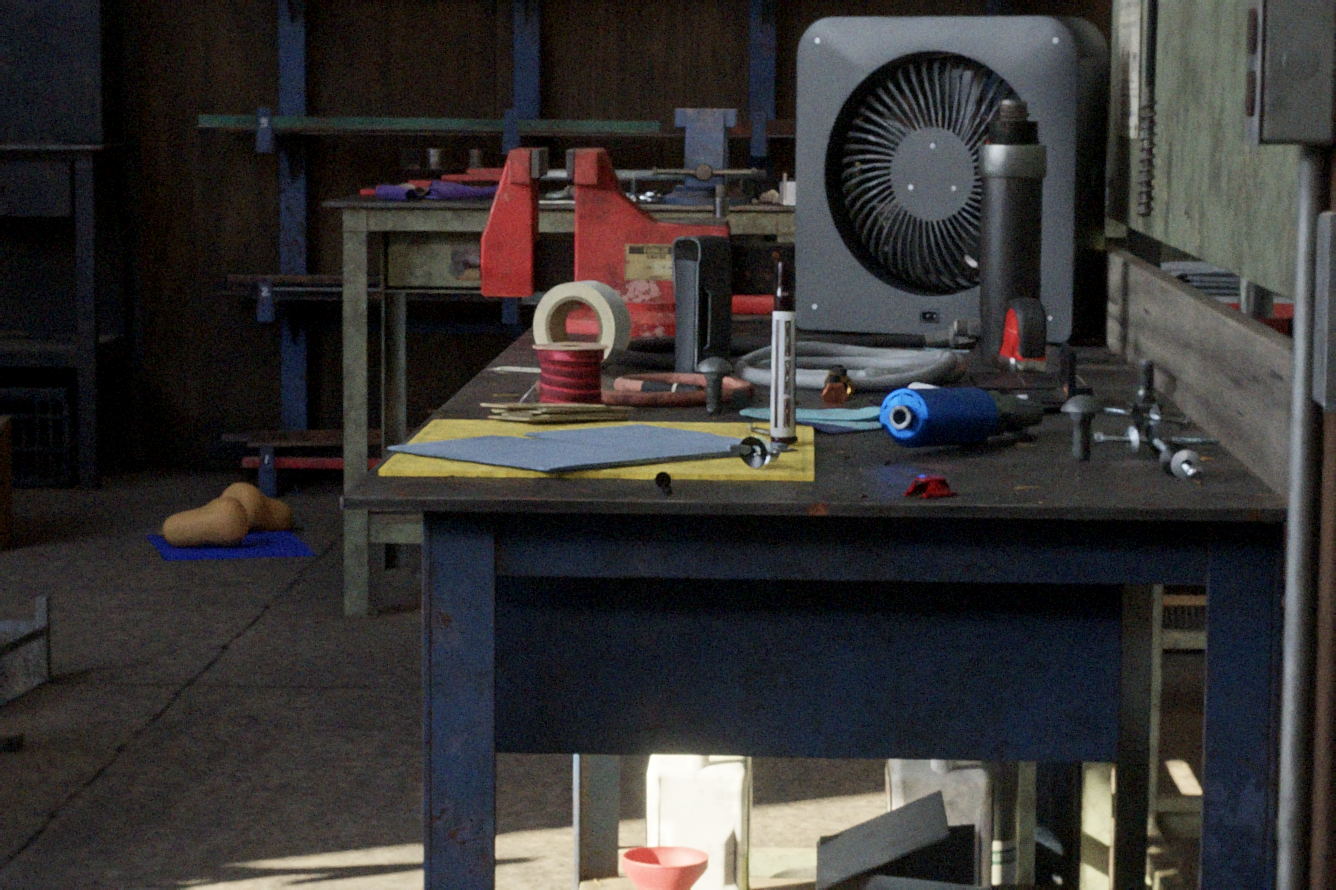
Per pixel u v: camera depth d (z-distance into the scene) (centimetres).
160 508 859.8
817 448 245.5
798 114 355.6
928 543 218.8
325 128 904.1
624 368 312.7
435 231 689.9
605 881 373.1
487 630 220.0
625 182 926.2
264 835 489.2
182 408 938.6
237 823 496.9
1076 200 339.6
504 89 924.6
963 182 345.9
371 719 578.4
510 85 924.5
